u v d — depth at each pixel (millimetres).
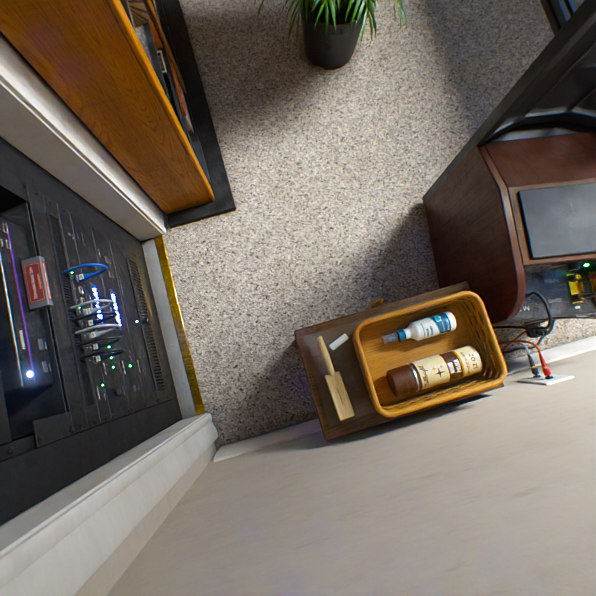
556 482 436
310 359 891
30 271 629
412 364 836
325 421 869
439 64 1369
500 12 1398
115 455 736
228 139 1329
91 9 559
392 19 1398
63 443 595
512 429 640
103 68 658
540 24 1389
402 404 838
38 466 531
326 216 1285
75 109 727
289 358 1215
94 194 921
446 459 593
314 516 527
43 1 534
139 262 1196
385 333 893
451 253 1089
